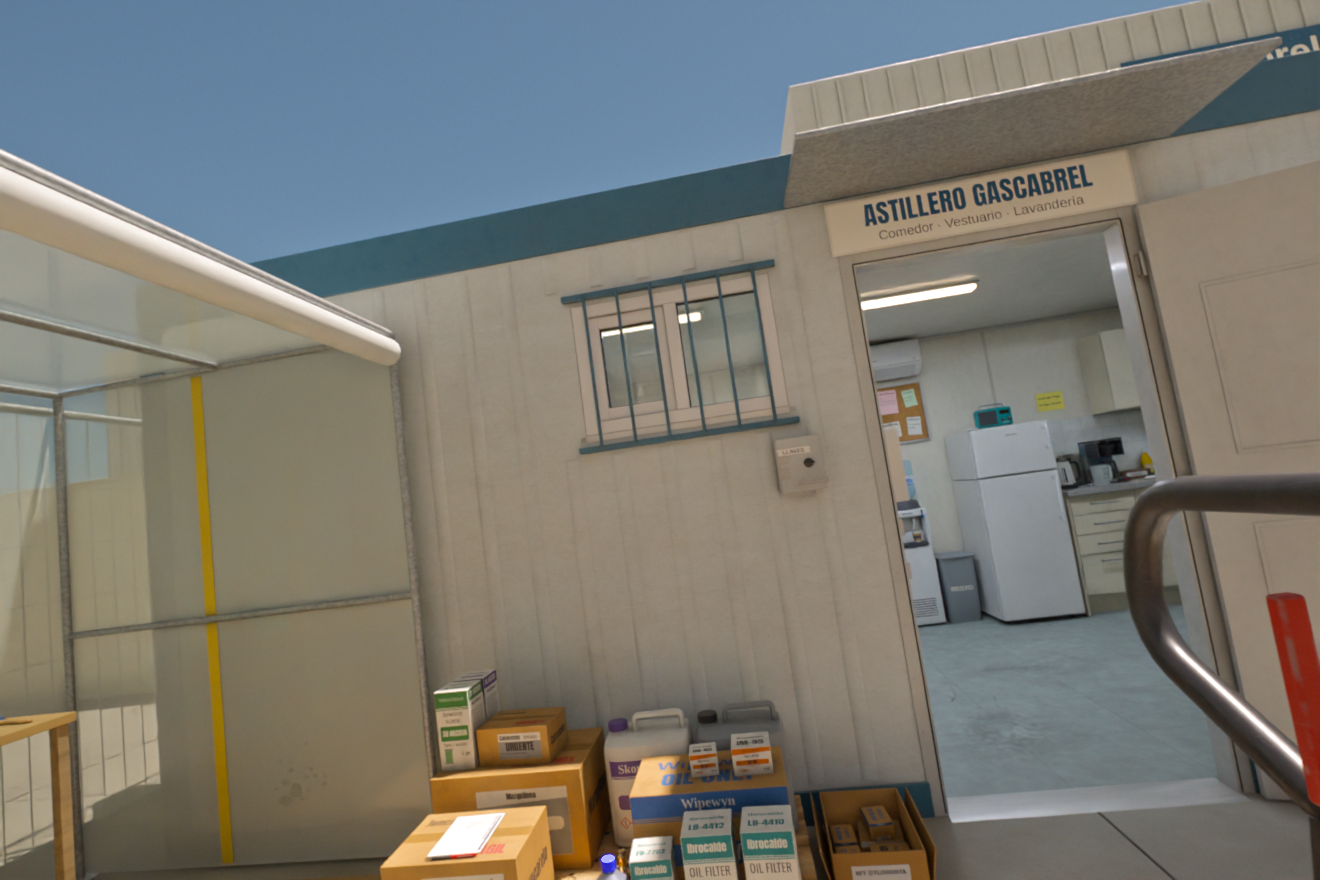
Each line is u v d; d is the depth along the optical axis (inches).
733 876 59.14
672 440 95.11
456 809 78.35
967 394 207.49
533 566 97.49
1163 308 85.45
